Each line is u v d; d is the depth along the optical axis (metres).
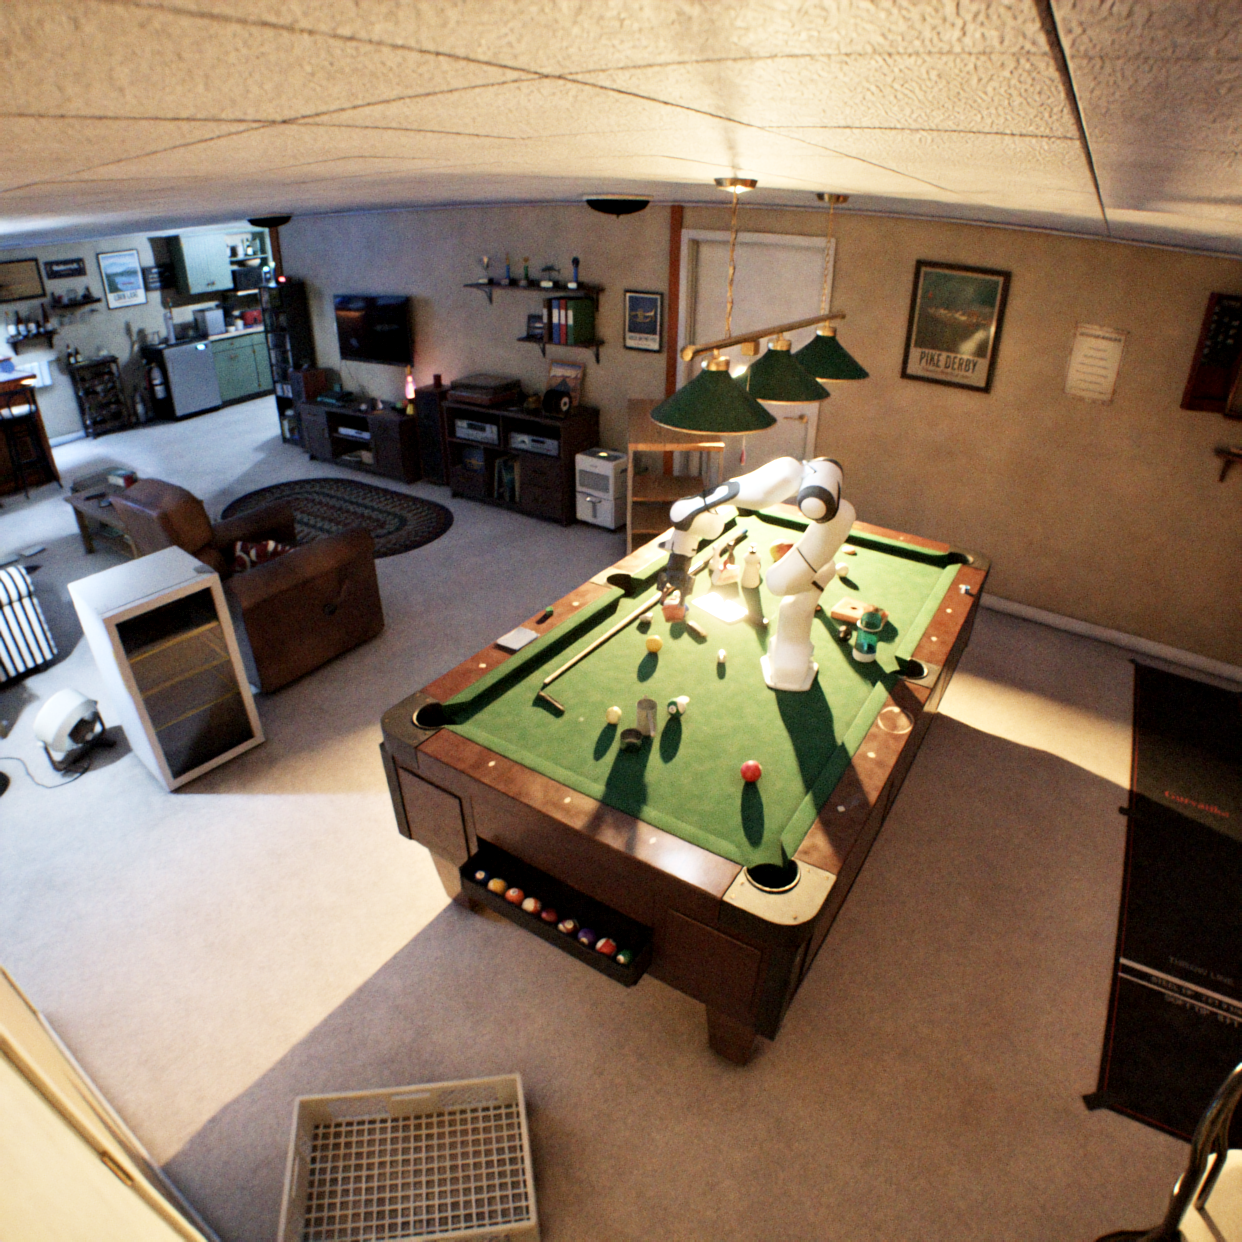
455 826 2.096
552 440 5.193
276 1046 2.017
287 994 2.174
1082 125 0.515
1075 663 3.933
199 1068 1.929
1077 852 2.725
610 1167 1.772
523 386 5.720
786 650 2.369
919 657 2.447
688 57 0.390
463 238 5.409
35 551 5.042
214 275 8.331
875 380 4.278
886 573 3.099
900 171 1.099
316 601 3.618
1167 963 2.248
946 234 3.705
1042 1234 1.575
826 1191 1.708
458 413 5.699
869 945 2.393
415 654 3.921
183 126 0.560
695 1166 1.775
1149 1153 1.722
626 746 2.066
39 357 7.193
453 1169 1.749
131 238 7.608
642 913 1.795
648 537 5.129
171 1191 1.558
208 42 0.314
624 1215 1.664
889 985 2.254
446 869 2.384
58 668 3.715
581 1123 1.876
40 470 6.465
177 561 2.912
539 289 4.983
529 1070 2.009
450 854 2.204
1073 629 4.219
